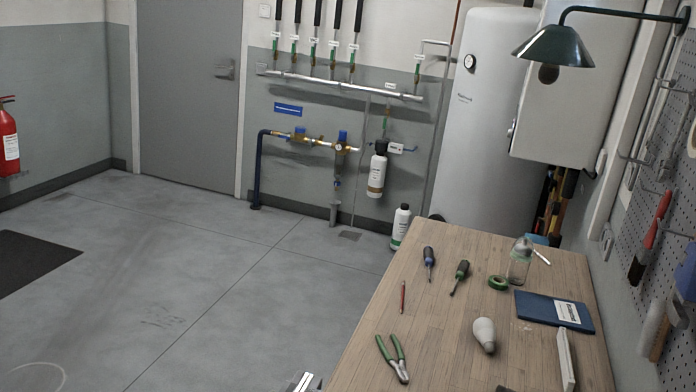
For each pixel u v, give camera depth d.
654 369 1.107
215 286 3.157
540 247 2.015
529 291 1.702
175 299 2.992
